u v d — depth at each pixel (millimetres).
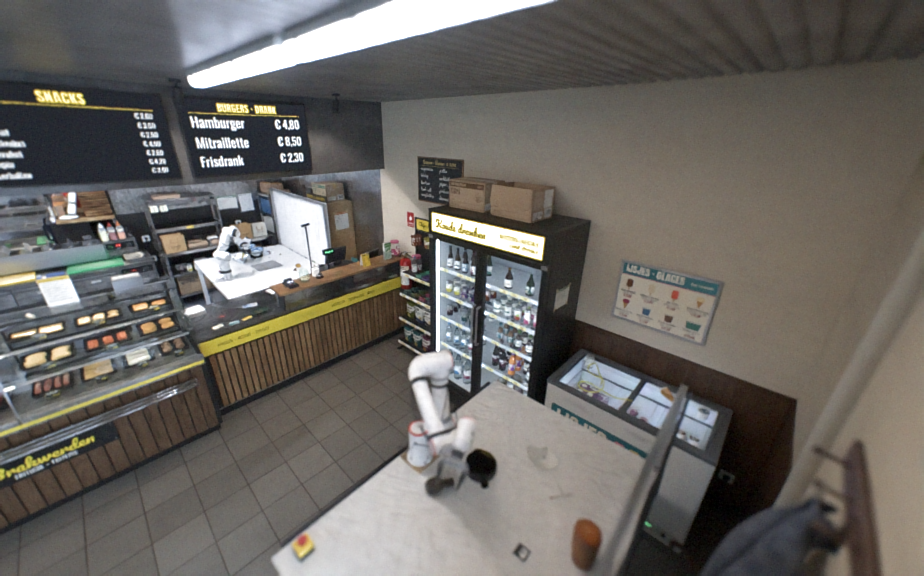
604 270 2842
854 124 1768
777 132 1953
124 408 2755
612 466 1996
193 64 1852
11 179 2371
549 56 1540
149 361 2935
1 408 2268
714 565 1298
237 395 3531
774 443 2352
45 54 1729
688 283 2436
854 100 1749
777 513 1110
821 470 1357
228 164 3195
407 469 1971
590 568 1527
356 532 1656
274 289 3612
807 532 1026
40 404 2481
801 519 1030
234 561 2342
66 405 2456
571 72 1938
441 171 3773
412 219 4339
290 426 3410
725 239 2237
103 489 2812
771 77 1916
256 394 3729
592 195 2748
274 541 2453
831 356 1814
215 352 3273
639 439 2327
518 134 3047
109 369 2788
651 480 1916
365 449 3173
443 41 1324
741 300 2264
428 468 1978
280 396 3794
